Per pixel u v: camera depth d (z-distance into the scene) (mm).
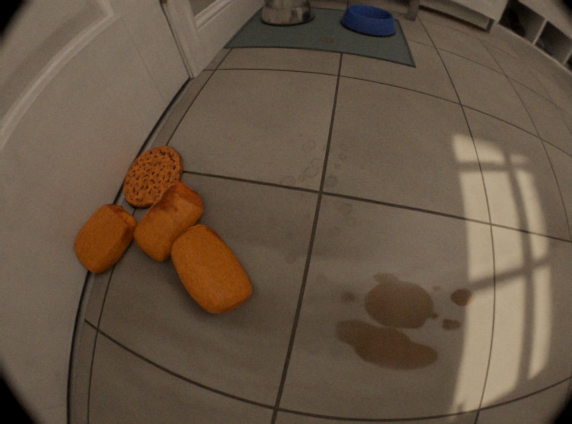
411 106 432
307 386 238
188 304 287
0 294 121
